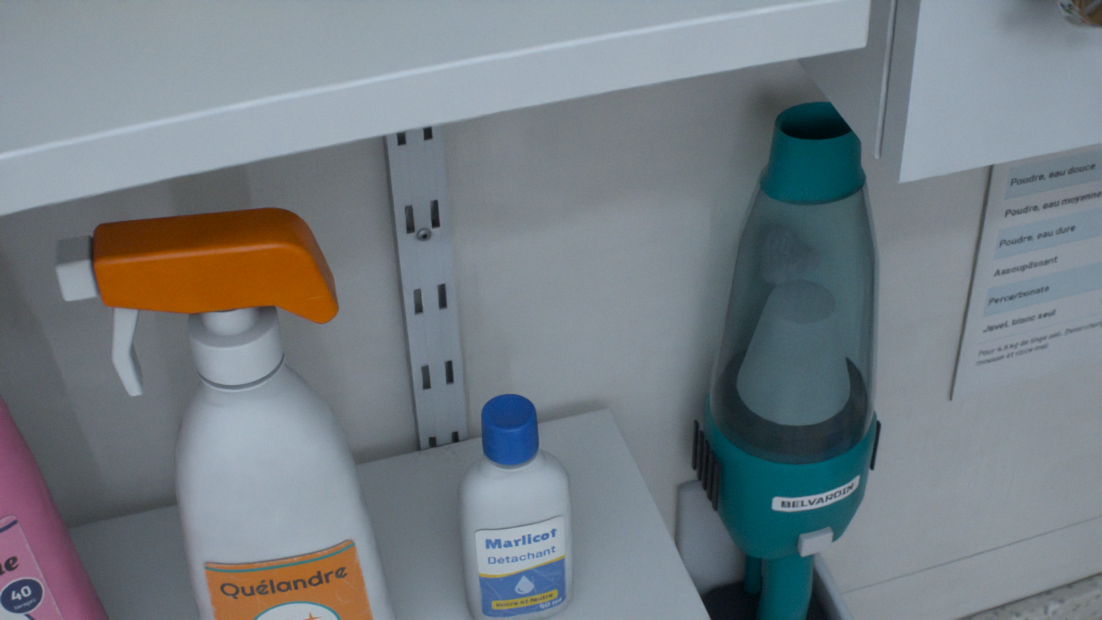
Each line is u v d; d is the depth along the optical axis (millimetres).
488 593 736
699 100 774
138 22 444
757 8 439
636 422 904
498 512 700
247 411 604
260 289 573
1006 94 513
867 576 1068
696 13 438
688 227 824
